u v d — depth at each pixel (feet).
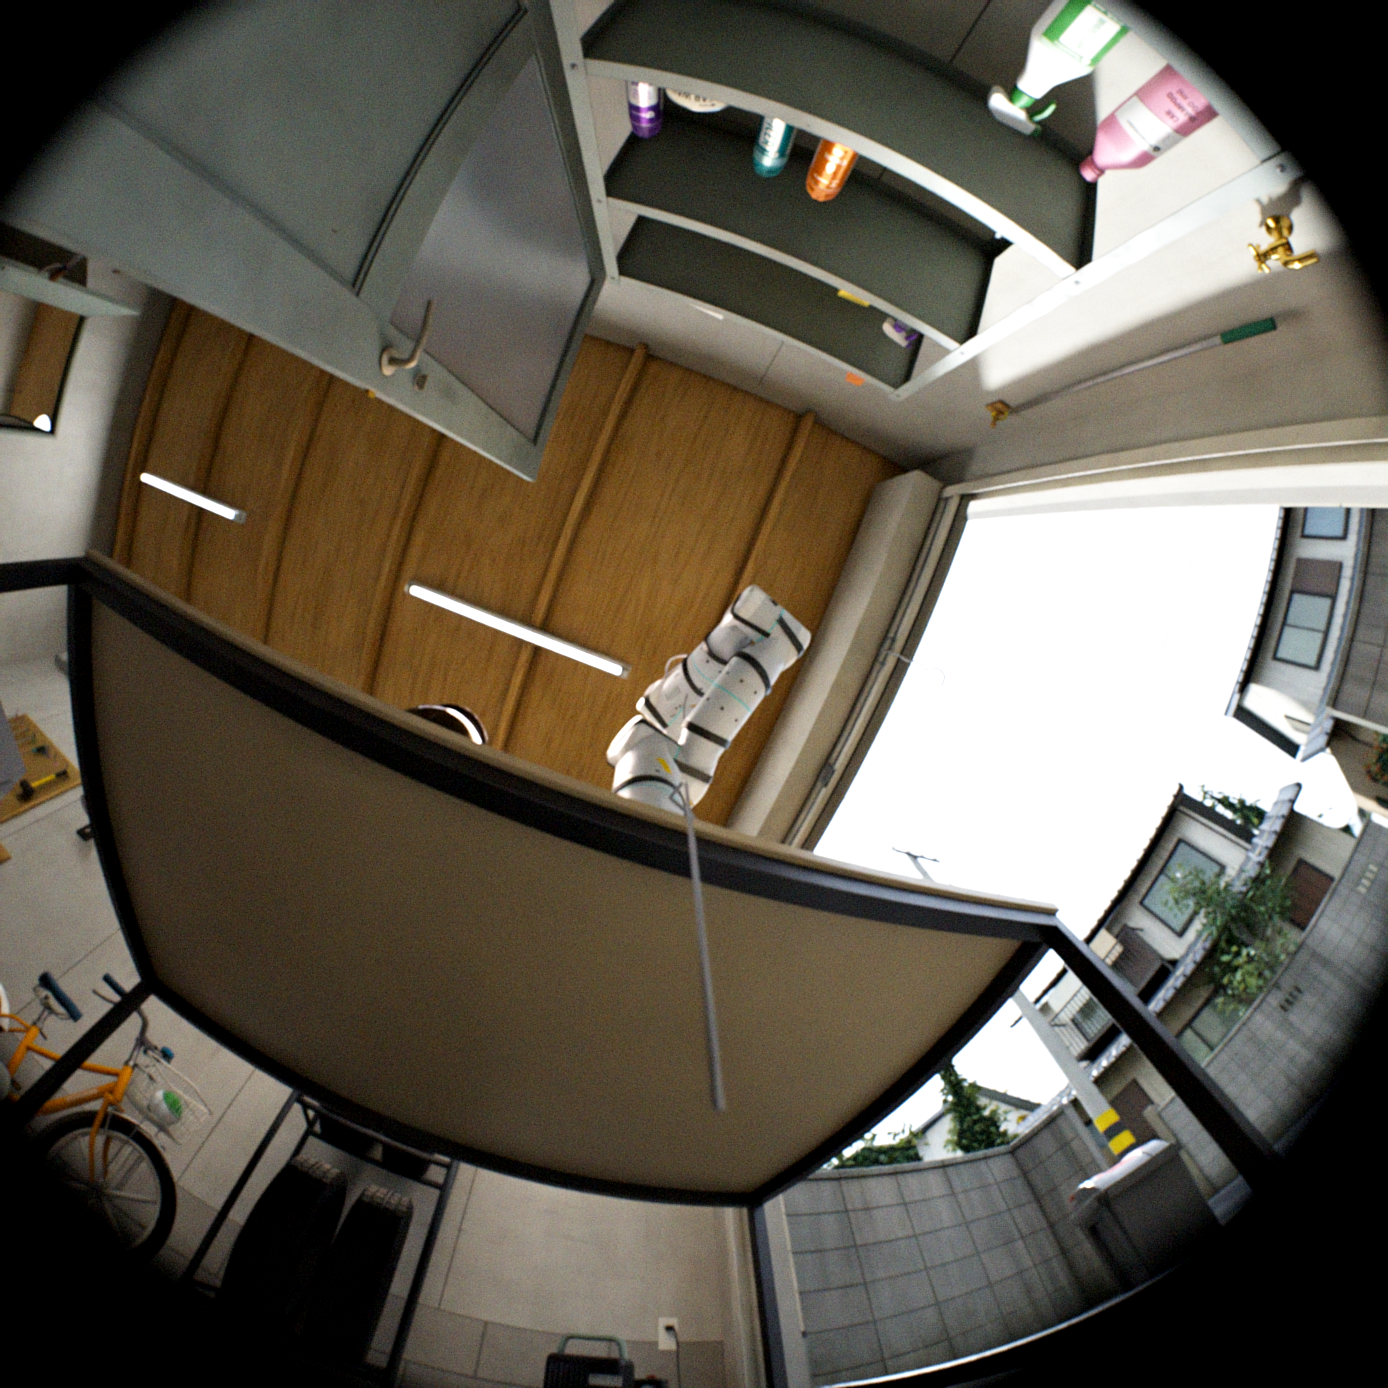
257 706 1.708
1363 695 2.552
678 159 2.260
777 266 3.300
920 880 1.907
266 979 2.113
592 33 1.146
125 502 7.004
